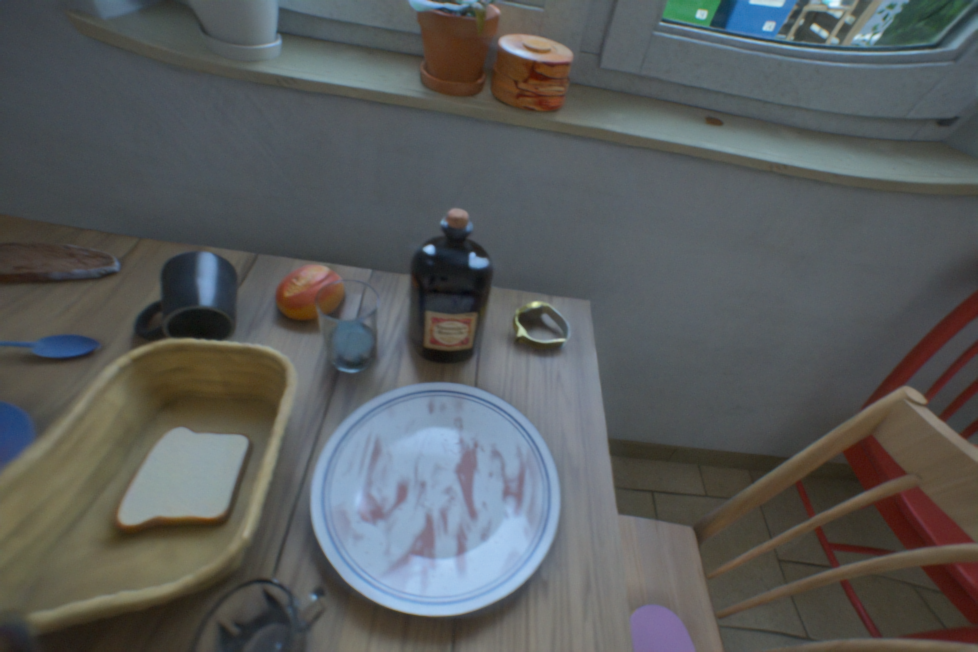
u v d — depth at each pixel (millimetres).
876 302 1065
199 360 570
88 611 385
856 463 1132
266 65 757
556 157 853
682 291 1058
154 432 552
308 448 576
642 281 1042
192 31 788
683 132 836
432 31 715
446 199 916
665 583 822
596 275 1033
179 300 591
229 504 498
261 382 589
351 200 923
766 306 1082
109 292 685
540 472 583
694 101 925
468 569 501
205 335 634
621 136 799
